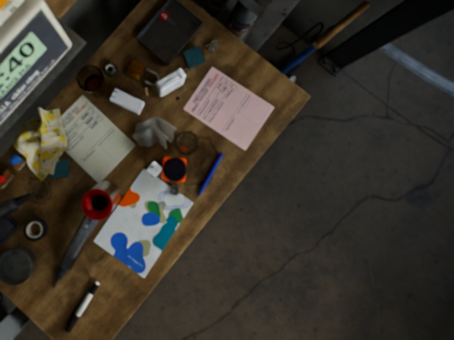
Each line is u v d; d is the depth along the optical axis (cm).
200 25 89.4
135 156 87.8
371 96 168.4
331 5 139.7
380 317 158.3
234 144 88.0
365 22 135.0
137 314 158.5
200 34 91.0
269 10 79.4
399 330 157.9
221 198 86.7
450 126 166.8
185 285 159.7
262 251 161.1
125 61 90.4
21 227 86.1
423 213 162.8
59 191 87.0
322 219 162.5
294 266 160.4
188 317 158.3
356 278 159.8
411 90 168.6
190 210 86.4
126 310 84.0
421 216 162.6
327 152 165.7
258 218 162.7
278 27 172.1
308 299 158.9
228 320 158.1
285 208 163.1
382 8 125.2
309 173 164.7
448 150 165.7
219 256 161.0
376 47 141.6
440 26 171.6
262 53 170.8
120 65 90.3
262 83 89.6
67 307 84.1
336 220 162.5
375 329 157.8
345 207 163.1
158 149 88.0
